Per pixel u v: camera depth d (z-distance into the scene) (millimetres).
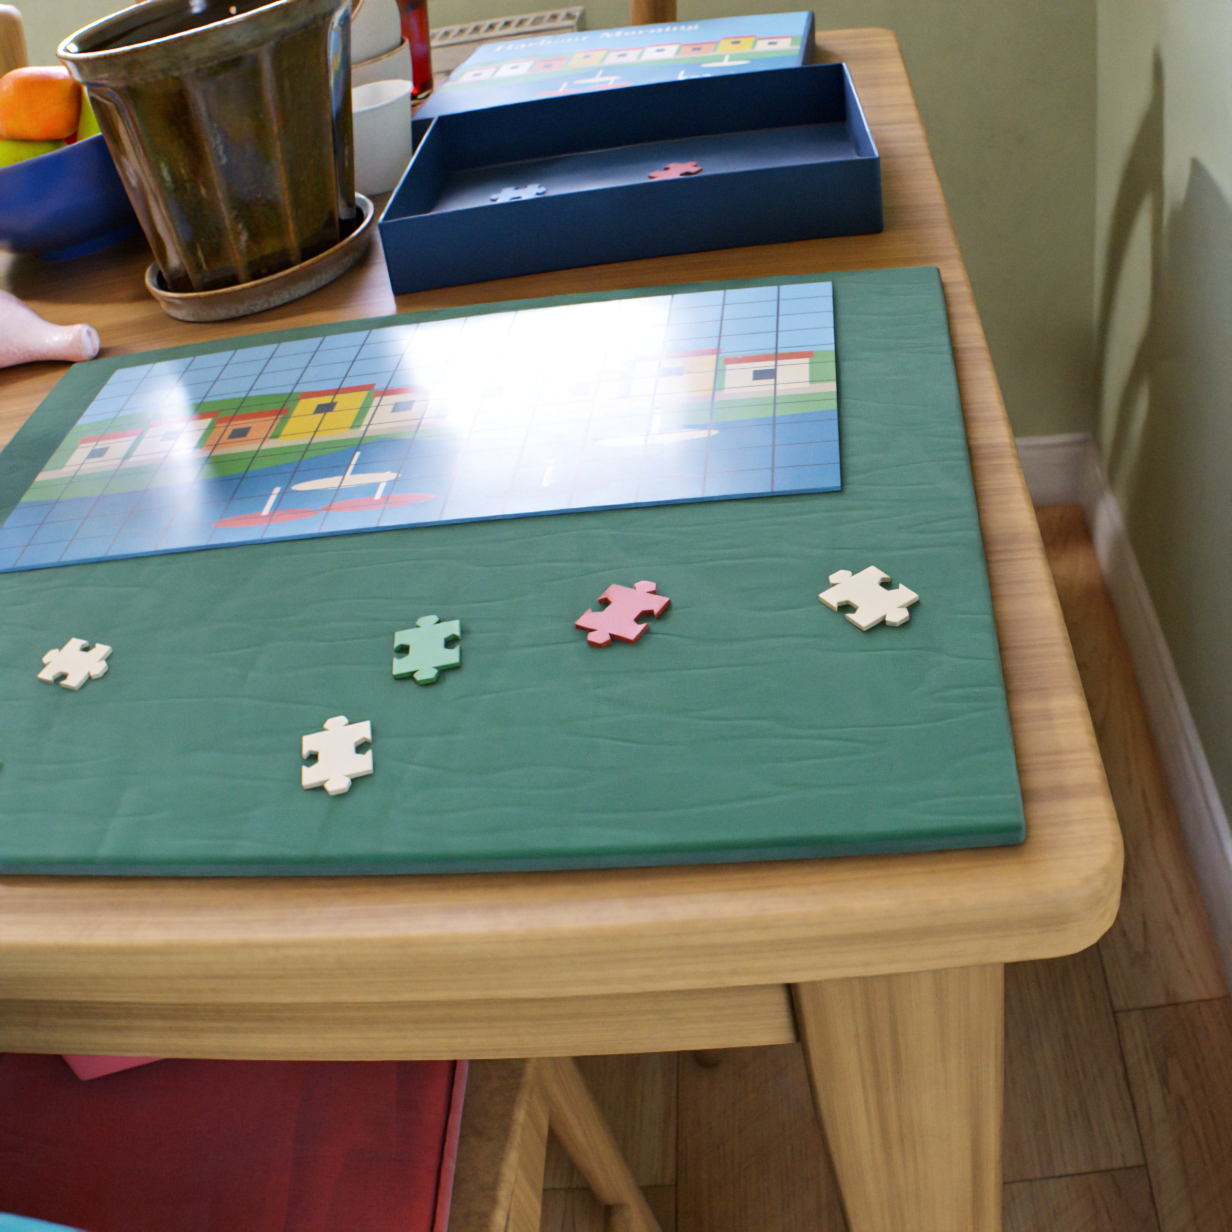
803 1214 1063
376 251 719
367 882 364
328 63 629
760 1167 1099
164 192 615
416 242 652
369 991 358
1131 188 1409
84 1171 578
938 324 591
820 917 355
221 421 556
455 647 431
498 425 536
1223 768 1263
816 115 824
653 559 464
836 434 518
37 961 344
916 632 429
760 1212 1064
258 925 351
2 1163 575
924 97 1509
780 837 365
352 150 691
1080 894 359
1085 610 1664
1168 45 1184
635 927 353
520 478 504
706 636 431
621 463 509
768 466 503
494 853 362
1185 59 1136
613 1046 441
